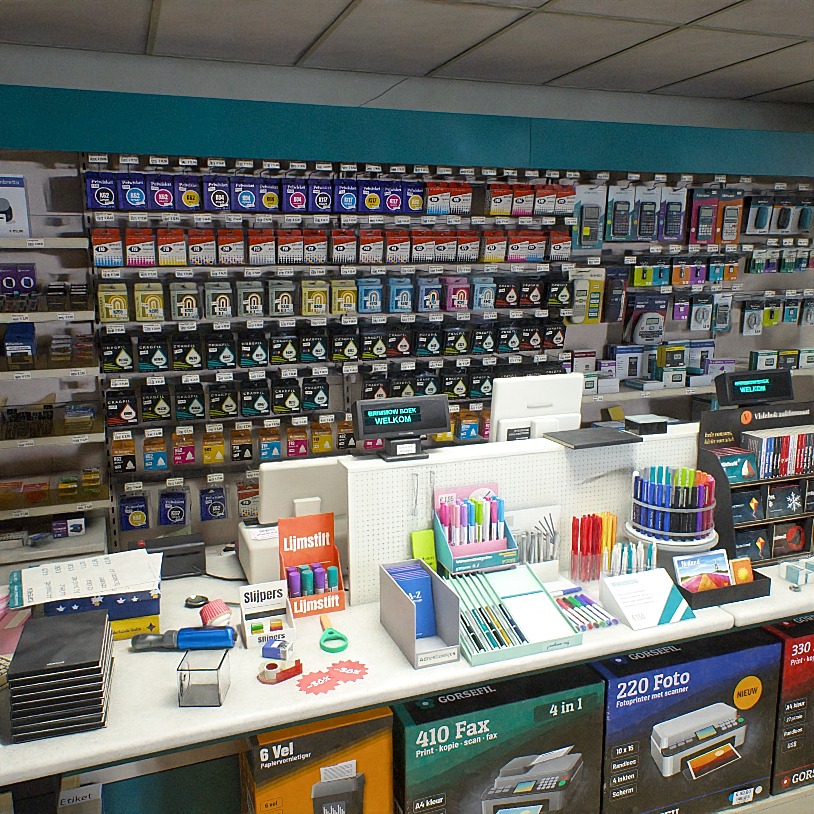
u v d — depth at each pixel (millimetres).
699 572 1855
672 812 1847
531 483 1940
